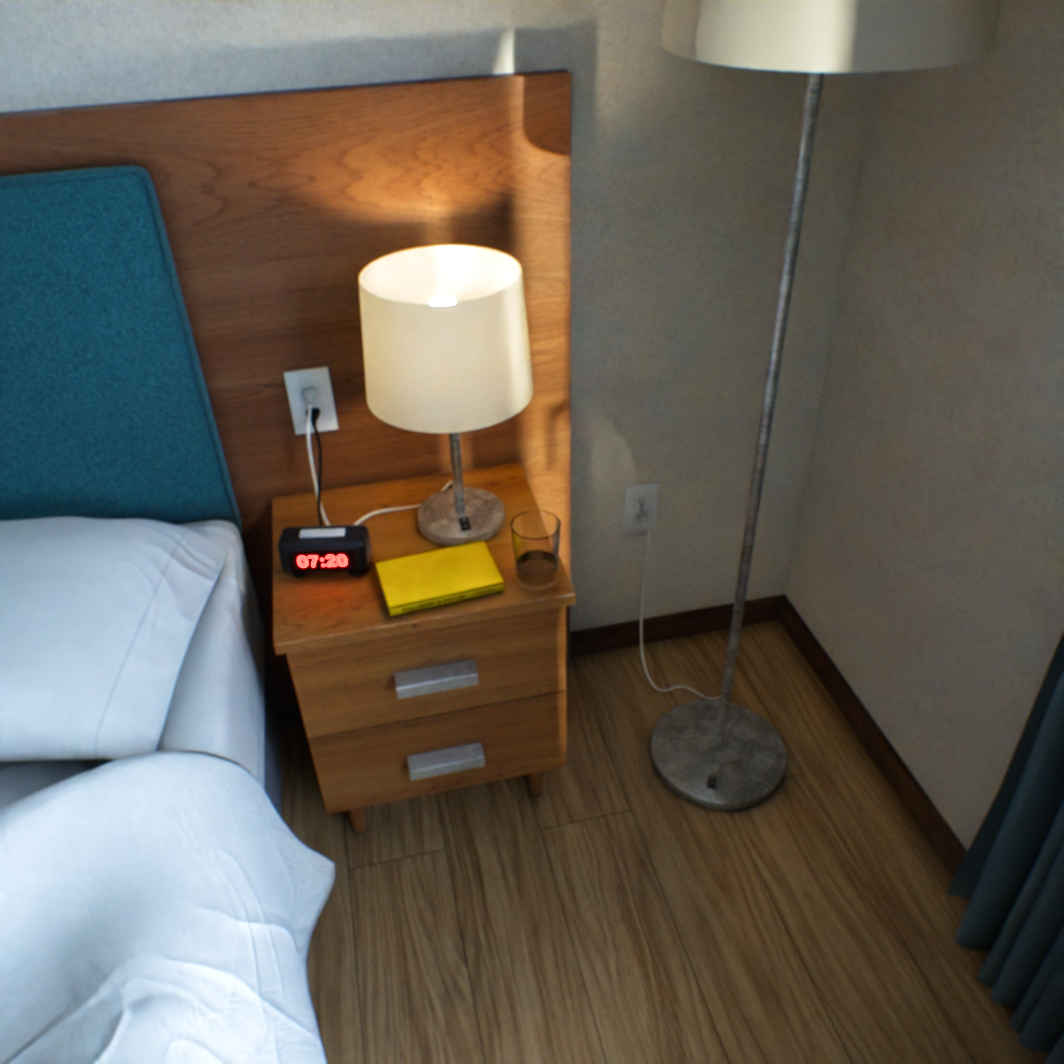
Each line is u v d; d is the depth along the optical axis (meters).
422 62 1.334
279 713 1.833
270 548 1.720
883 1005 1.446
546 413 1.683
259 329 1.474
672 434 1.816
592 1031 1.427
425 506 1.578
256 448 1.595
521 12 1.325
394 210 1.413
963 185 1.338
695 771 1.800
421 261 1.419
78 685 1.121
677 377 1.742
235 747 1.235
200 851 1.010
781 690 1.997
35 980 0.906
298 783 1.832
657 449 1.829
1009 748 1.433
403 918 1.590
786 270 1.251
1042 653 1.328
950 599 1.524
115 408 1.451
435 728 1.535
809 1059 1.384
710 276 1.635
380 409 1.353
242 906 0.989
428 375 1.279
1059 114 1.146
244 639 1.459
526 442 1.710
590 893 1.619
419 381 1.286
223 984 0.902
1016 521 1.339
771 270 1.655
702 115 1.468
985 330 1.340
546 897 1.615
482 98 1.348
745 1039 1.411
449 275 1.441
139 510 1.563
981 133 1.285
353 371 1.552
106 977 0.879
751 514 1.493
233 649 1.346
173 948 0.904
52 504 1.520
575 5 1.335
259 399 1.543
